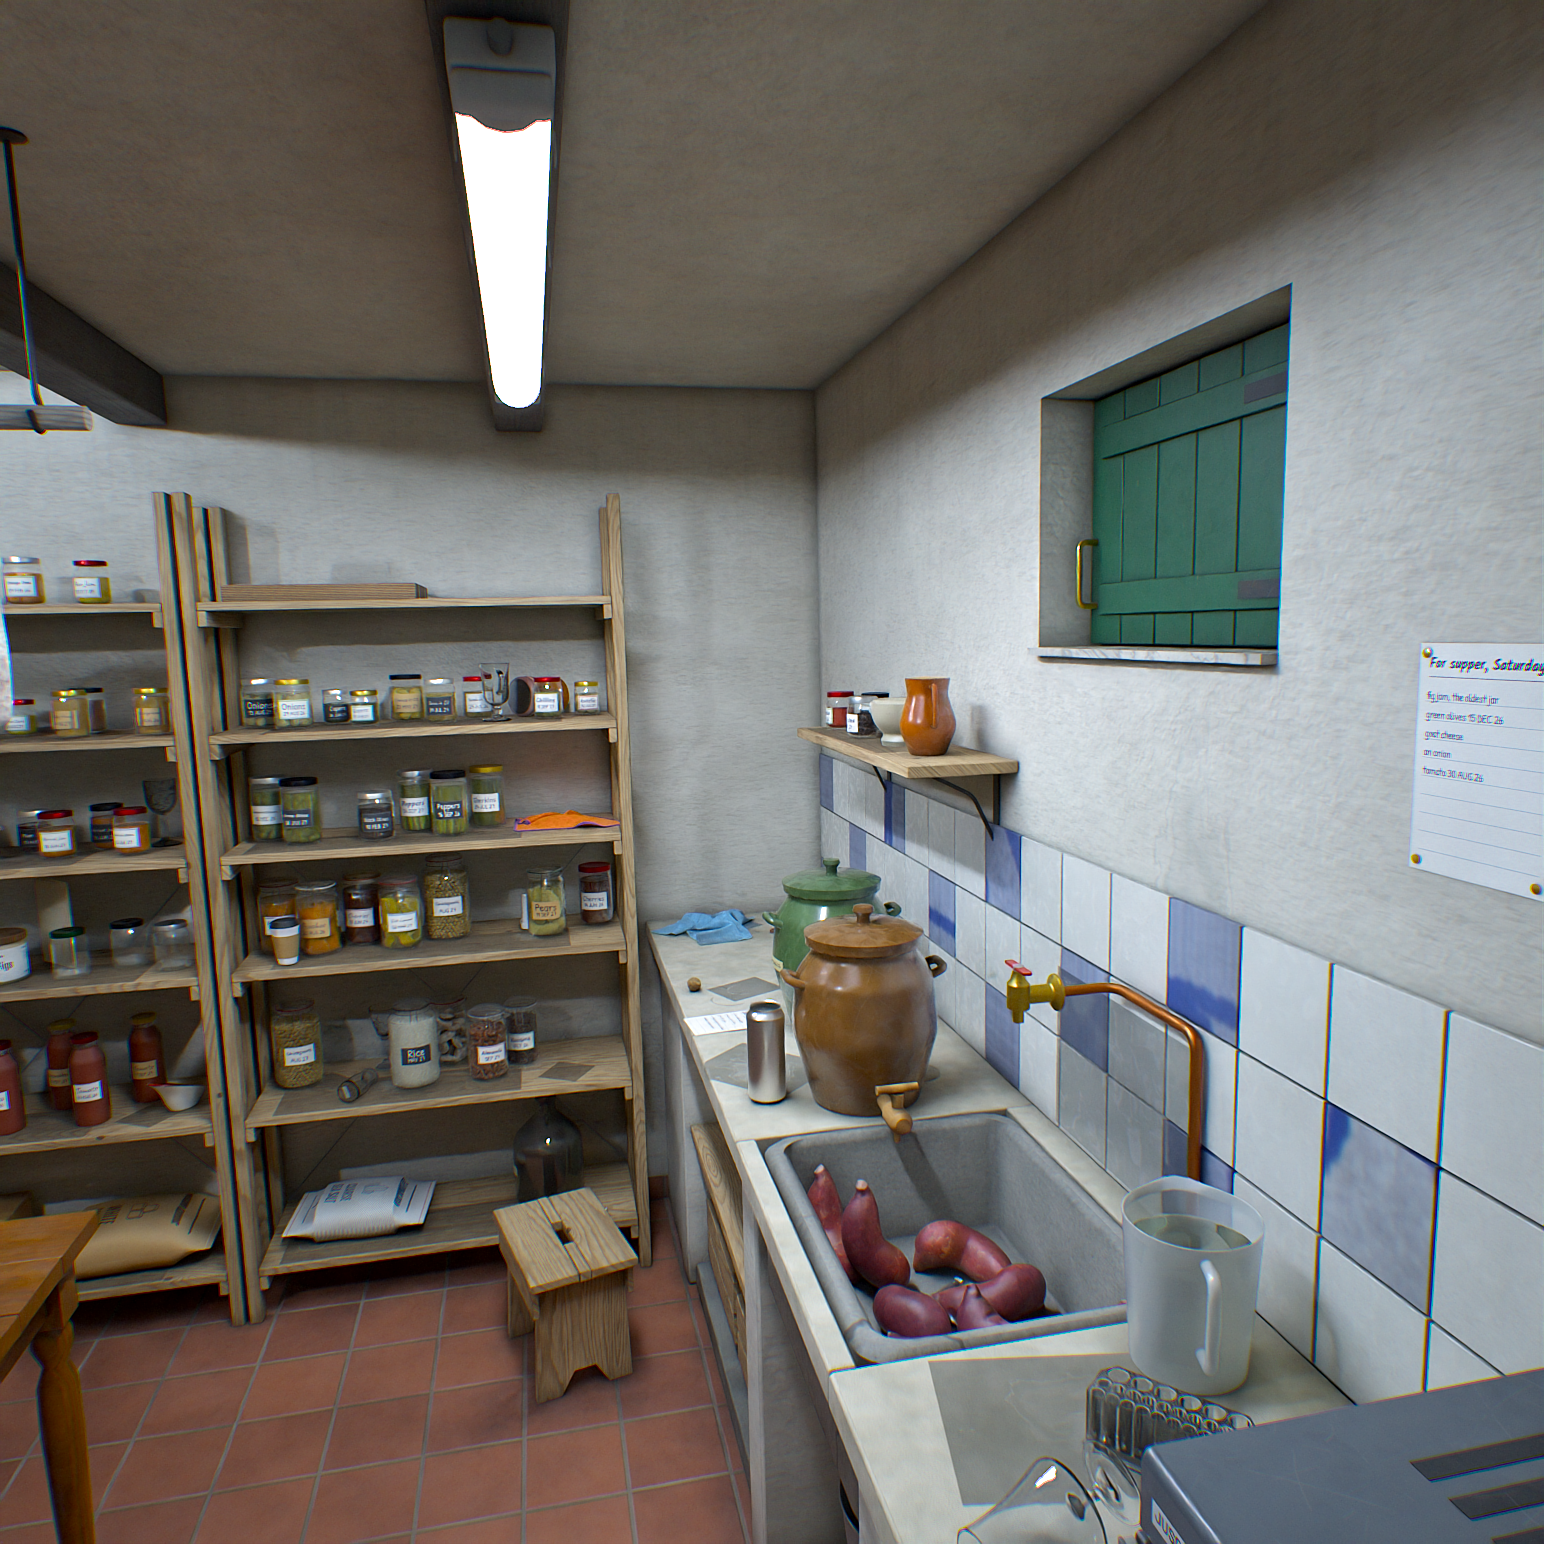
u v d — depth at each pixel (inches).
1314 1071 47.12
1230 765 52.32
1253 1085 51.30
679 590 121.33
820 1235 59.45
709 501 120.80
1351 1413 28.57
